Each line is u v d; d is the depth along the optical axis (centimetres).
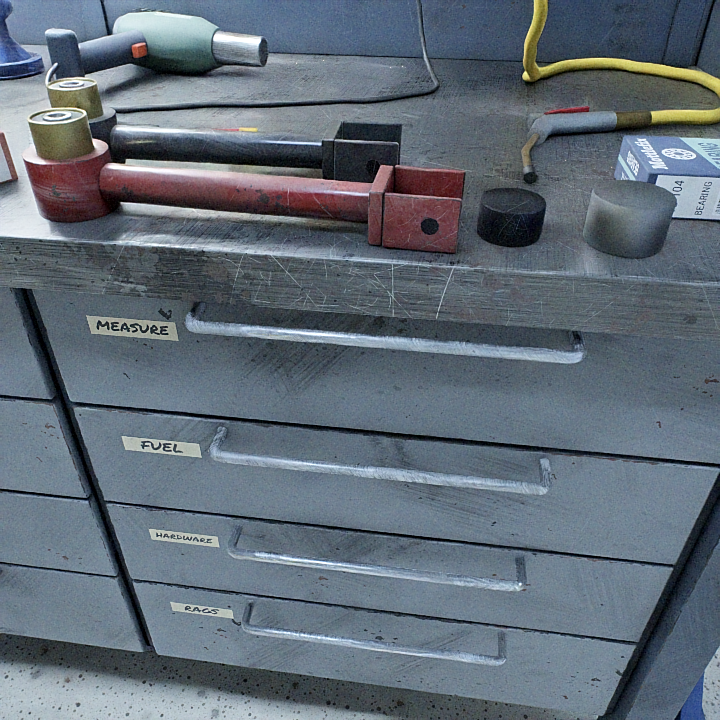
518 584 67.9
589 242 50.8
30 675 114.1
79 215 53.6
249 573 79.6
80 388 64.8
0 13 90.6
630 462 60.7
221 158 61.7
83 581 85.8
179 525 75.8
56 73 84.1
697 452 58.9
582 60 99.2
